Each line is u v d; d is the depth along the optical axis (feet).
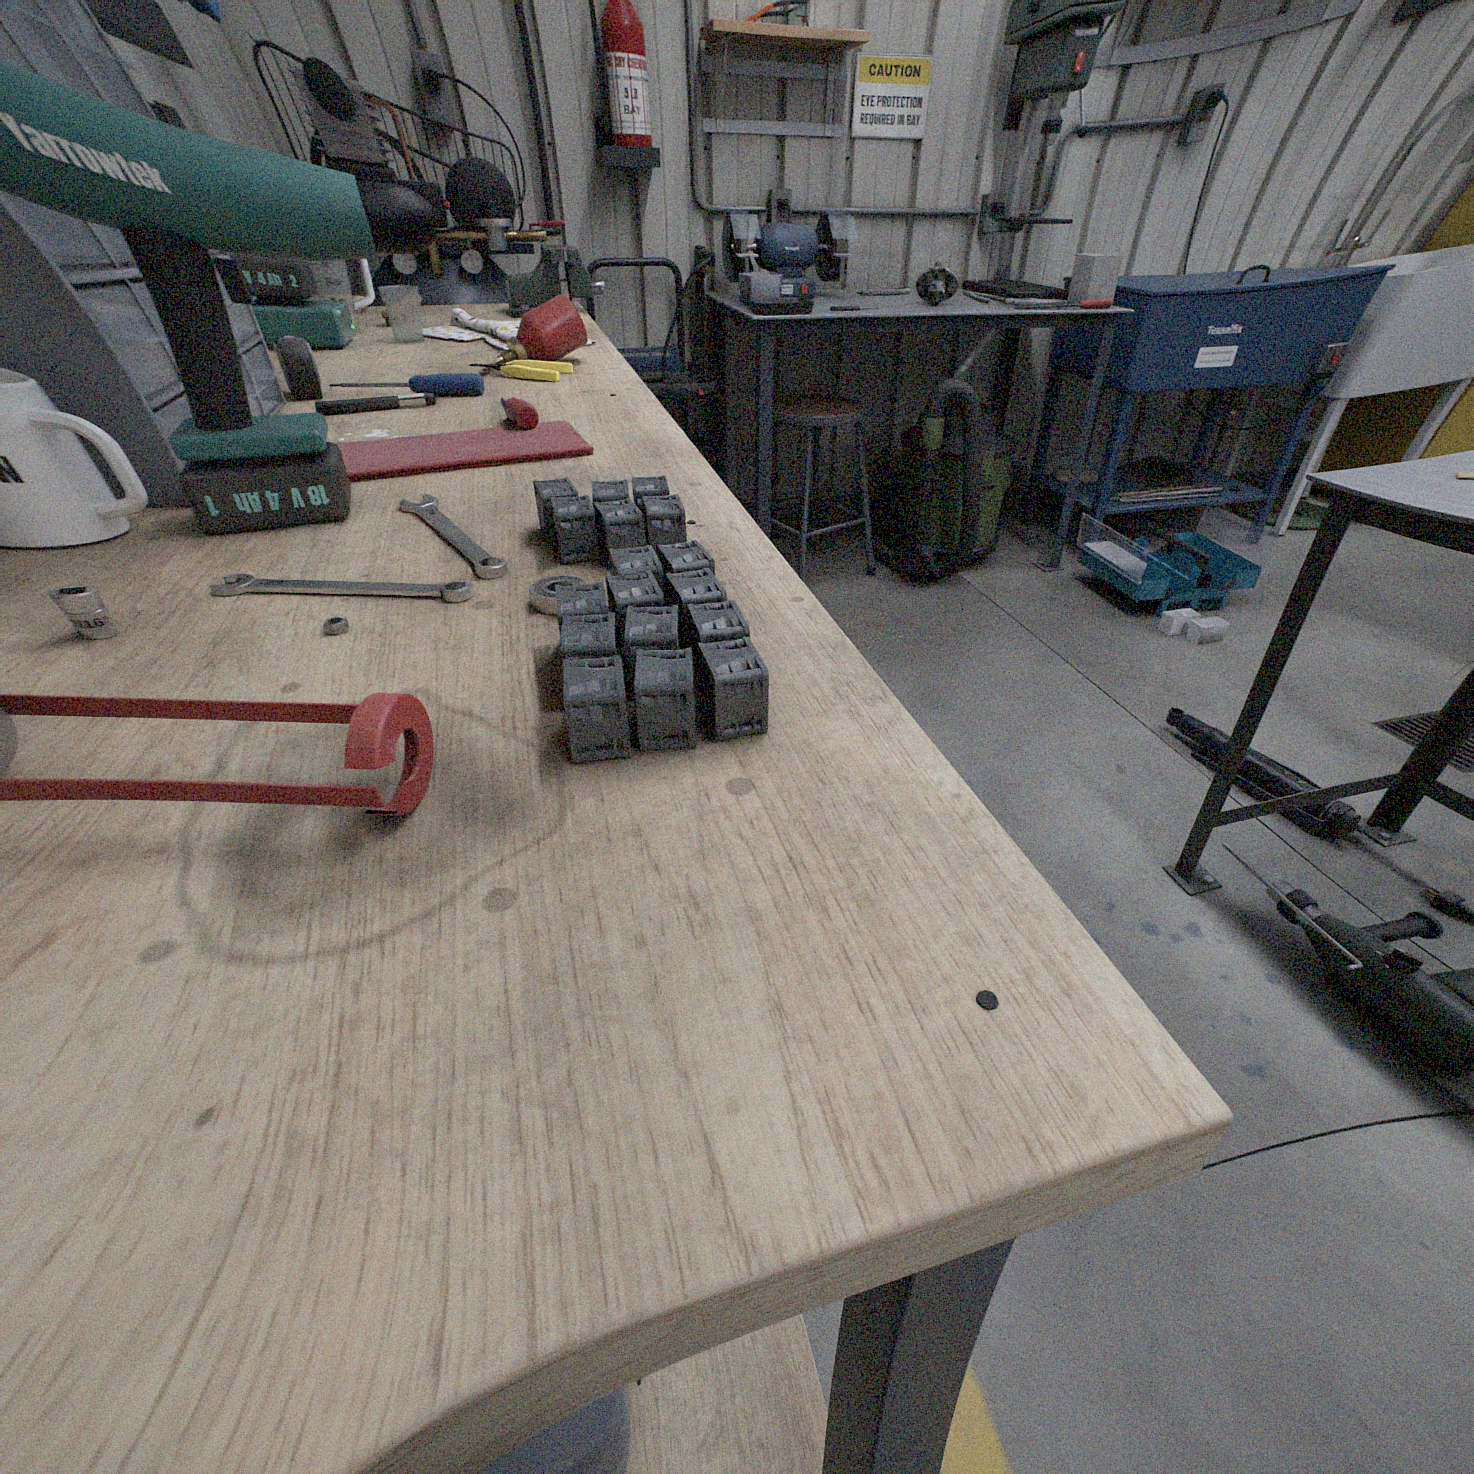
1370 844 5.489
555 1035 0.868
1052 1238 3.383
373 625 1.655
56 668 1.487
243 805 1.174
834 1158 0.763
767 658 1.571
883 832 1.149
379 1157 0.754
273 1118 0.785
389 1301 0.664
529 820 1.158
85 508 1.940
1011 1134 0.785
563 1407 0.688
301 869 1.068
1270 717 6.807
